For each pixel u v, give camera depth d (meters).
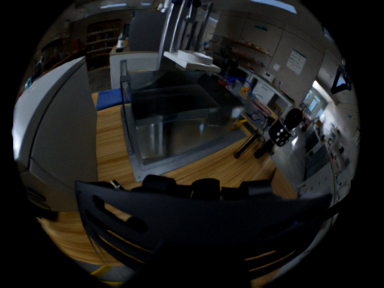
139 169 0.250
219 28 2.666
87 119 0.219
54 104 0.069
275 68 1.836
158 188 0.066
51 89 0.056
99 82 1.887
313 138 2.555
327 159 0.757
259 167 0.347
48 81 0.059
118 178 0.222
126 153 0.274
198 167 0.301
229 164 0.331
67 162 0.091
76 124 0.149
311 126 3.025
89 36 1.426
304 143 2.542
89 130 0.225
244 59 2.507
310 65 0.937
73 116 0.137
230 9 1.811
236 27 2.154
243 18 1.762
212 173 0.297
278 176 0.368
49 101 0.056
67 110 0.112
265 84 1.767
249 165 0.345
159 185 0.068
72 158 0.110
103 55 2.278
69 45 1.068
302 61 1.089
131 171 0.245
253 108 0.635
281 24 0.967
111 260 0.062
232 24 2.194
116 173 0.228
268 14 0.990
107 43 2.017
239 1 1.064
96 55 2.076
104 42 1.952
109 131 0.303
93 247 0.065
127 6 2.039
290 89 1.686
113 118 0.342
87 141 0.198
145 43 0.723
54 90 0.064
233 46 2.609
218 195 0.109
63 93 0.094
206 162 0.318
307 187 0.870
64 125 0.100
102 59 2.360
